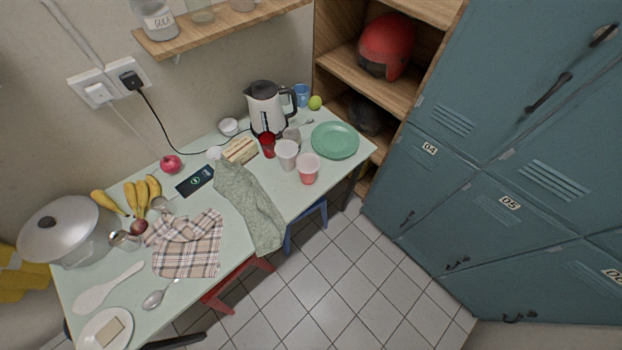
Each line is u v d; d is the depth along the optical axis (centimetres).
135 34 61.8
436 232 109.9
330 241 153.3
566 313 81.3
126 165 87.5
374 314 131.9
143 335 64.3
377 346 124.1
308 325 128.2
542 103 49.8
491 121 63.4
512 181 68.7
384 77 109.8
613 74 43.0
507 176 68.9
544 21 45.6
